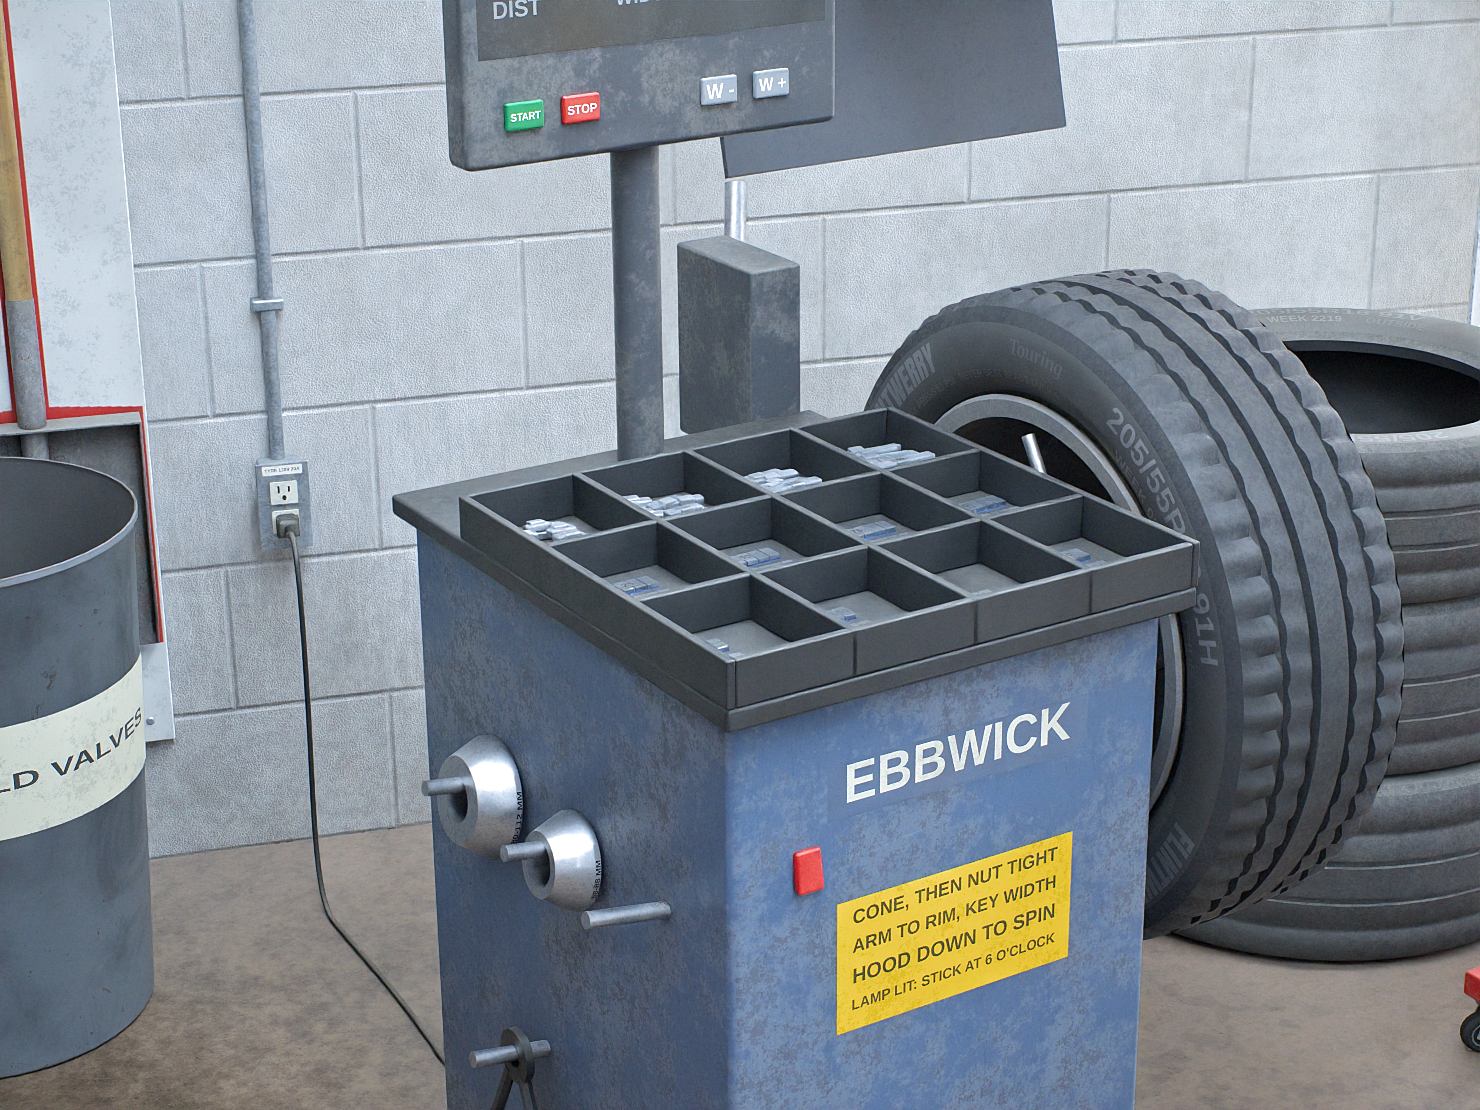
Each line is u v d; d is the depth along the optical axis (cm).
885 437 261.3
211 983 337.5
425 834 375.1
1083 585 220.6
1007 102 299.5
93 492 328.3
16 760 303.1
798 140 286.0
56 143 331.3
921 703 219.0
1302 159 380.1
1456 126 385.0
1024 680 224.4
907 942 226.0
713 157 356.6
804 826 216.3
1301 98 376.9
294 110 339.6
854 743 216.5
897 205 365.9
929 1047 231.1
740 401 271.1
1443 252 391.4
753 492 240.0
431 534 244.5
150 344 344.6
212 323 345.9
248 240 343.5
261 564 358.5
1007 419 264.3
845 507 242.3
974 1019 233.0
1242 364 244.2
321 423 354.2
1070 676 227.0
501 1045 250.3
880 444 261.2
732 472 243.3
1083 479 272.2
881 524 240.8
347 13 337.3
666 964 226.2
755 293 265.9
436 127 345.2
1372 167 383.6
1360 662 239.7
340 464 356.8
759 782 212.4
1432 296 393.3
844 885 220.4
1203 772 239.9
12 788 304.0
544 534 238.7
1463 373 355.0
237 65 335.8
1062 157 370.1
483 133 233.0
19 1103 312.4
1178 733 243.6
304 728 368.1
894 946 225.3
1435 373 370.1
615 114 239.4
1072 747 229.5
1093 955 238.6
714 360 273.8
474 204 349.9
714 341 273.1
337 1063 319.9
